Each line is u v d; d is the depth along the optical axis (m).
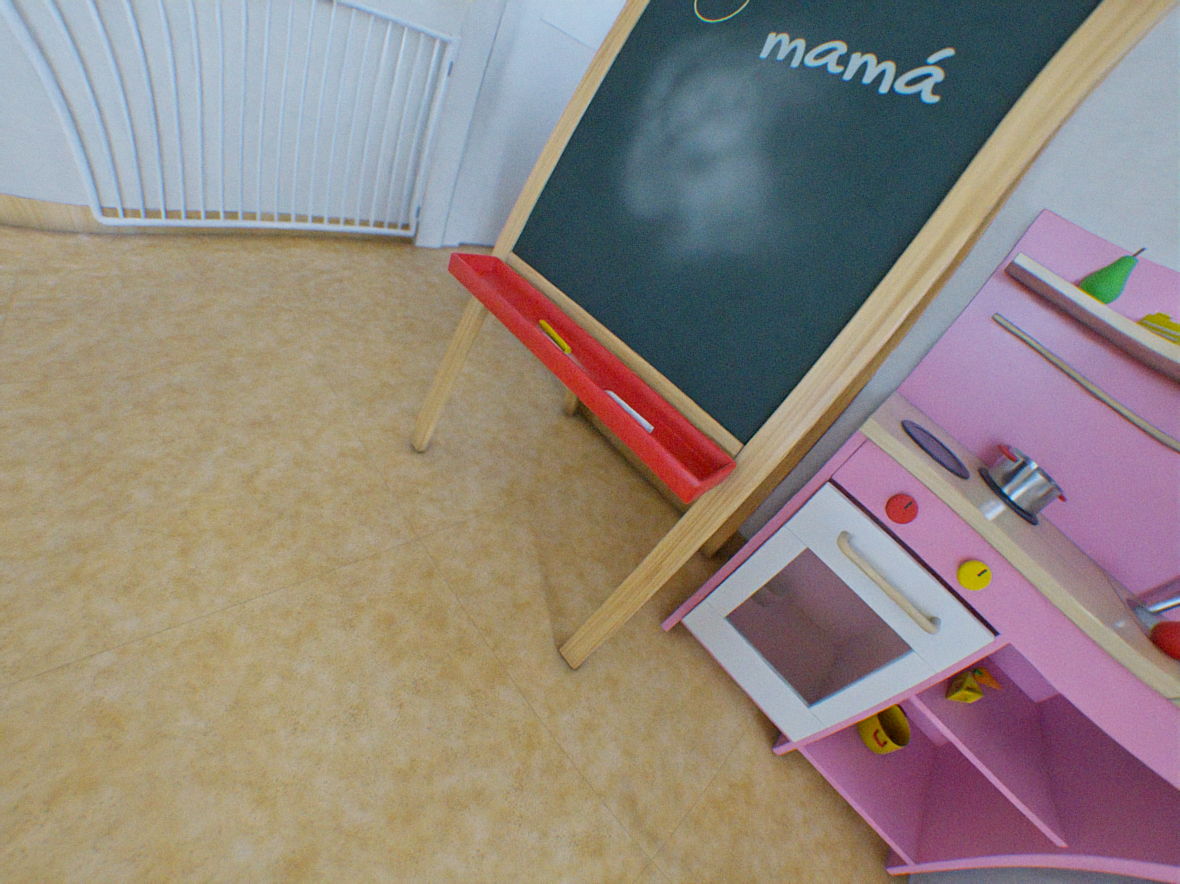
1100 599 0.380
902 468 0.455
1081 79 0.263
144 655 0.413
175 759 0.360
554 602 0.730
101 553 0.463
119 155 0.870
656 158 0.508
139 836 0.307
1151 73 0.389
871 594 0.495
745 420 0.472
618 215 0.547
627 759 0.574
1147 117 0.396
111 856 0.293
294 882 0.332
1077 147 0.436
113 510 0.509
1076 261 0.453
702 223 0.481
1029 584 0.379
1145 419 0.436
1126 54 0.281
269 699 0.452
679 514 1.043
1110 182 0.424
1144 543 0.455
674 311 0.512
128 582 0.459
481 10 1.173
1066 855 0.381
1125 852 0.354
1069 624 0.354
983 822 0.480
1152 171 0.401
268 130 1.081
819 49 0.380
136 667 0.400
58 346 0.644
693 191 0.484
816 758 0.608
